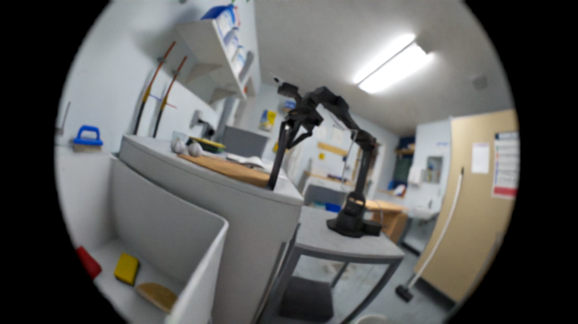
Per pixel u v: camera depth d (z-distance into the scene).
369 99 2.194
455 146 0.772
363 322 0.329
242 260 0.307
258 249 0.313
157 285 0.141
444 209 0.755
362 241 0.473
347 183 2.558
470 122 0.556
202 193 0.301
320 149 2.973
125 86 0.258
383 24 0.731
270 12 0.999
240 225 0.310
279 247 0.319
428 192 1.615
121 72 0.207
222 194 0.306
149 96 0.423
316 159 2.962
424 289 0.505
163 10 0.217
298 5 0.856
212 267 0.165
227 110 1.398
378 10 0.609
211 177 0.304
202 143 0.690
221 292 0.294
